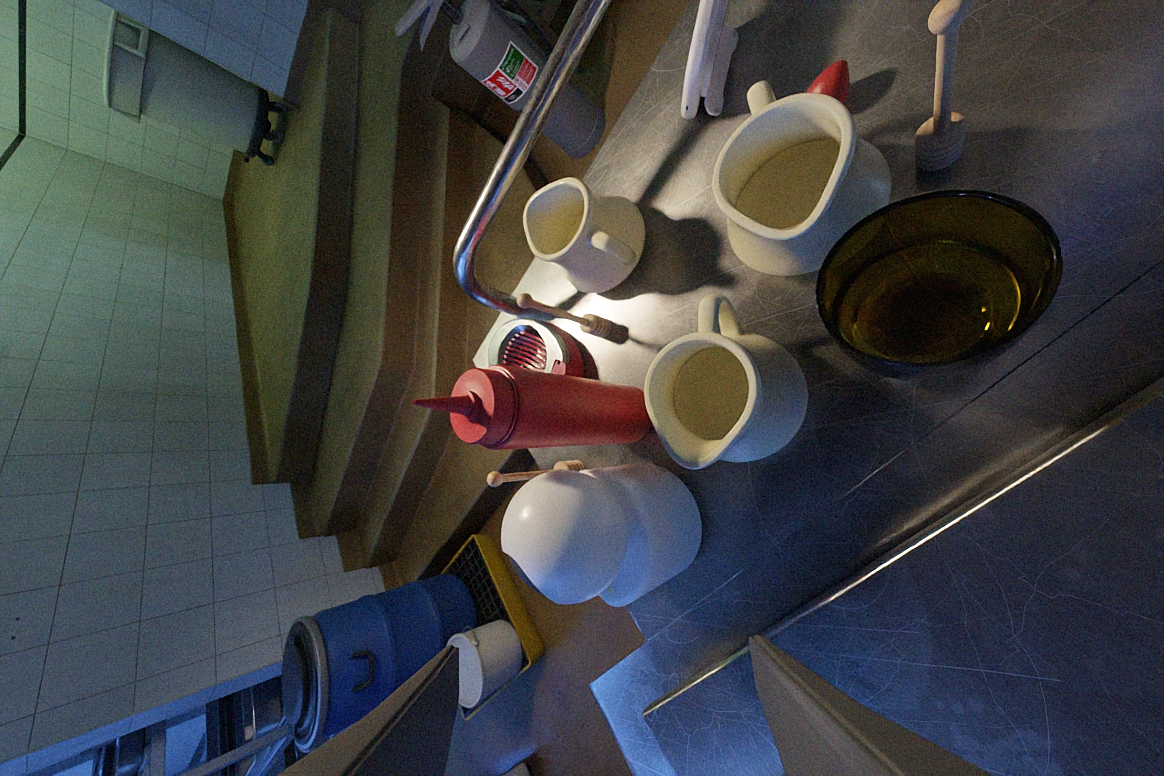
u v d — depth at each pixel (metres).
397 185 1.813
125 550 1.522
